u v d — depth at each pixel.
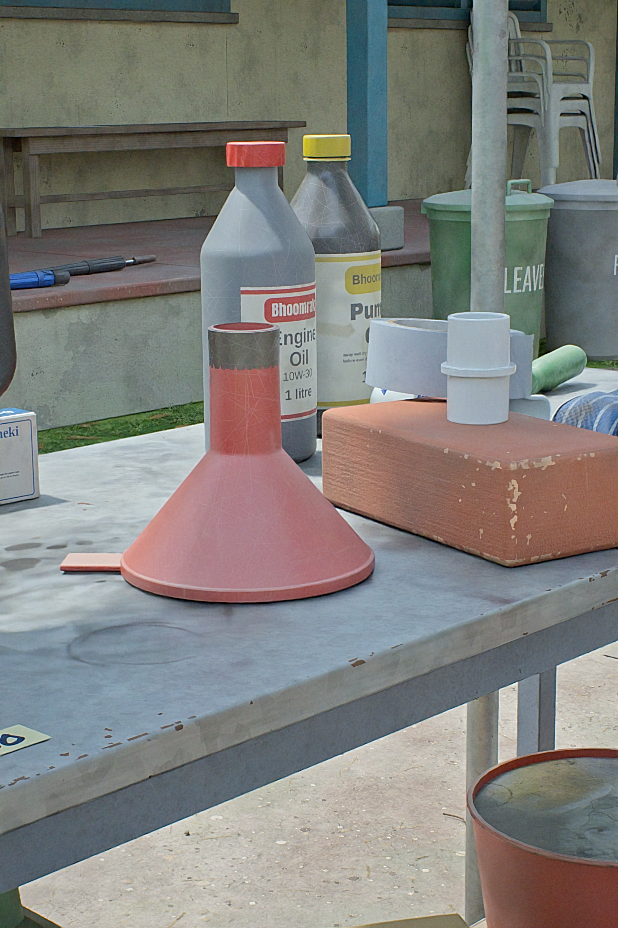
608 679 3.059
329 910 2.212
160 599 0.973
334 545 0.993
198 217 8.213
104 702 0.811
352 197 1.396
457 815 2.497
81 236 7.226
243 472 0.991
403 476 1.103
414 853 2.374
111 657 0.875
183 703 0.809
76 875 2.317
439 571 1.024
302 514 0.991
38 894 2.263
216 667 0.858
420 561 1.046
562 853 1.452
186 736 0.787
